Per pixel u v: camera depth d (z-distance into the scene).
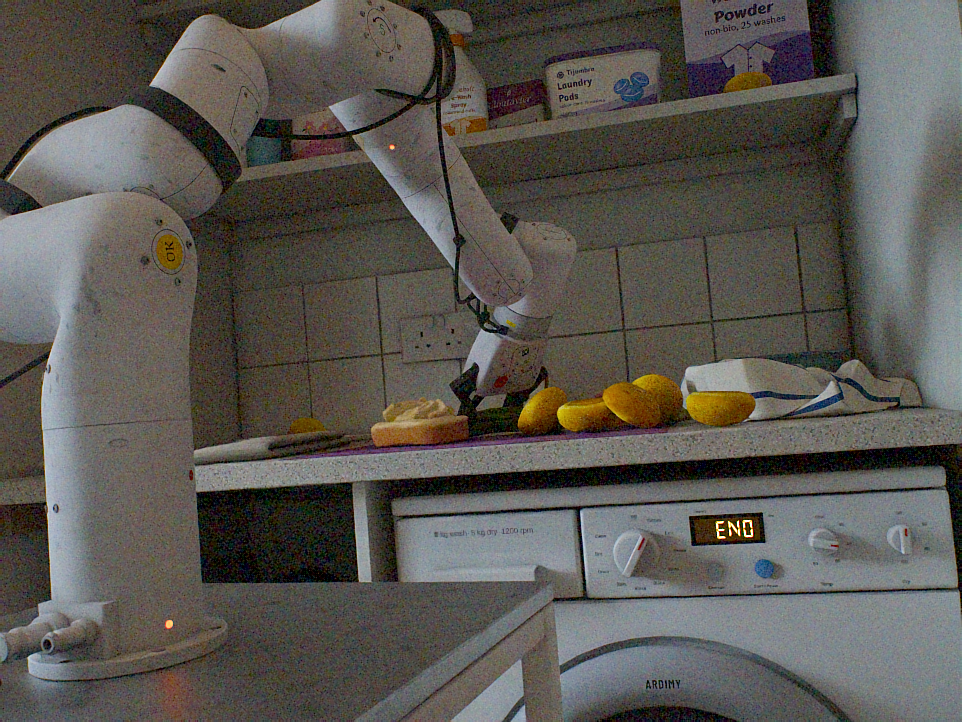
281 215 1.740
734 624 0.942
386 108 0.890
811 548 0.915
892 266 1.155
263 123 1.777
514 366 1.186
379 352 1.689
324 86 0.781
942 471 0.900
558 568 0.985
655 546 0.942
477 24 1.658
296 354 1.729
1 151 1.204
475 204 0.974
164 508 0.584
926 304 1.004
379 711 0.453
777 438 0.892
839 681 0.916
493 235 0.985
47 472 0.583
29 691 0.530
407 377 1.674
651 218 1.589
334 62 0.758
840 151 1.447
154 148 0.639
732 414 0.948
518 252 1.011
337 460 1.002
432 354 1.655
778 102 1.294
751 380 1.031
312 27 0.758
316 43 0.757
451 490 1.071
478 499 1.011
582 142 1.414
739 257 1.540
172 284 0.601
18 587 1.161
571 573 0.981
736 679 0.899
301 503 1.726
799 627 0.927
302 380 1.724
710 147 1.504
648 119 1.325
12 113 1.231
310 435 1.235
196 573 0.608
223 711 0.462
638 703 0.921
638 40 1.607
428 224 0.984
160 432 0.587
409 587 0.755
